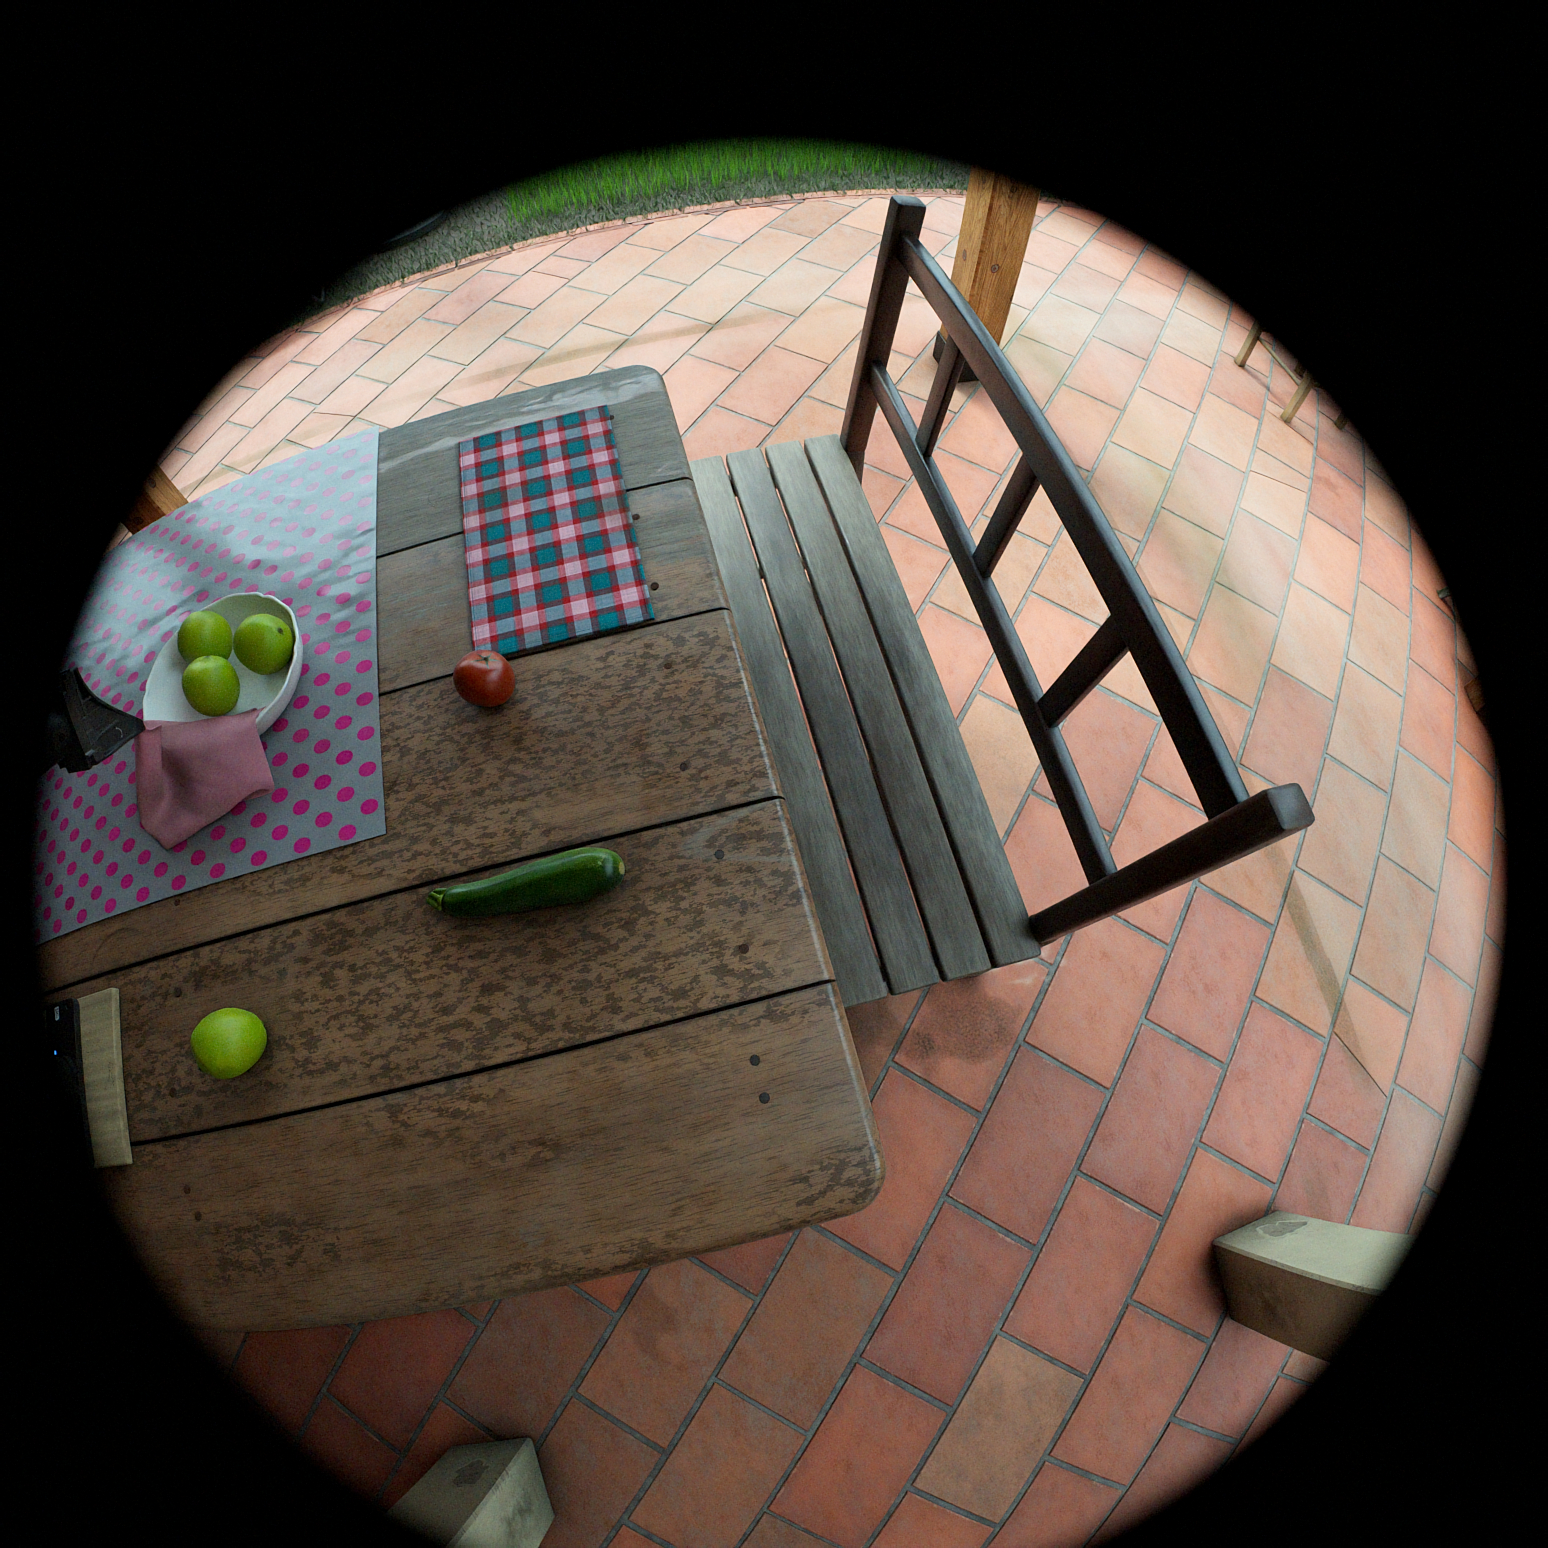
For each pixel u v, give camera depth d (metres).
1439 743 1.564
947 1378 1.190
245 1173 0.577
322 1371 1.187
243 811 0.682
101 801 0.691
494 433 0.829
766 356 1.960
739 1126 0.590
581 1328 1.225
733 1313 1.232
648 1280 1.251
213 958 0.638
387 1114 0.595
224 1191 0.572
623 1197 0.574
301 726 0.710
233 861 0.666
